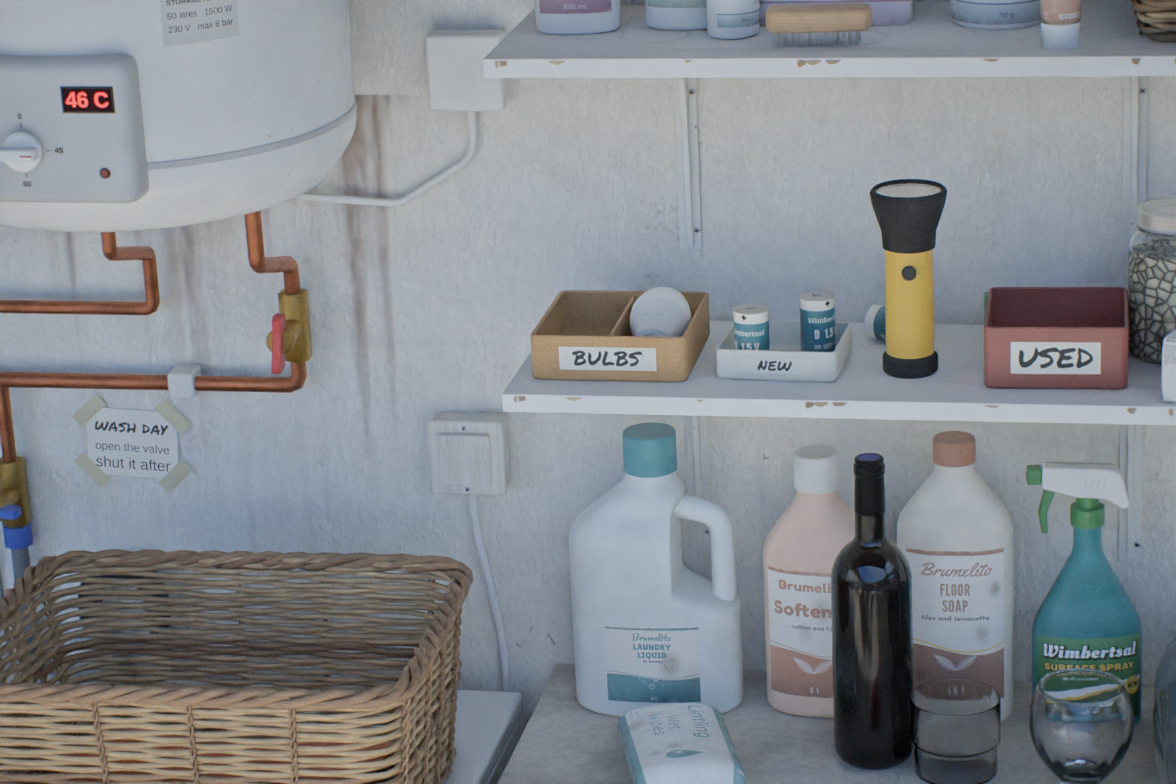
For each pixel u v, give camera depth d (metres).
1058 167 2.974
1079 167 2.970
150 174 2.712
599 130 3.052
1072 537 3.091
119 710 2.789
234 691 2.766
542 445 3.172
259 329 3.192
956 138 2.984
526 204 3.091
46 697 2.791
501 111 3.065
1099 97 2.945
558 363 2.922
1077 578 2.985
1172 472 3.049
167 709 2.781
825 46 2.780
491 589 3.219
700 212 3.058
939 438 2.989
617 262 3.092
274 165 2.765
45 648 3.066
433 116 3.081
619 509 3.049
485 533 3.216
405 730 2.783
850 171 3.015
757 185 3.038
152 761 2.808
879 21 2.852
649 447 3.027
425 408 3.184
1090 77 2.940
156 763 2.811
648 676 3.084
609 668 3.091
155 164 2.709
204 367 3.218
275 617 3.295
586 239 3.091
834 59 2.735
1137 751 2.981
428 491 3.213
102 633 3.122
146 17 2.670
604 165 3.062
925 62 2.720
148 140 2.702
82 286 3.215
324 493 3.237
